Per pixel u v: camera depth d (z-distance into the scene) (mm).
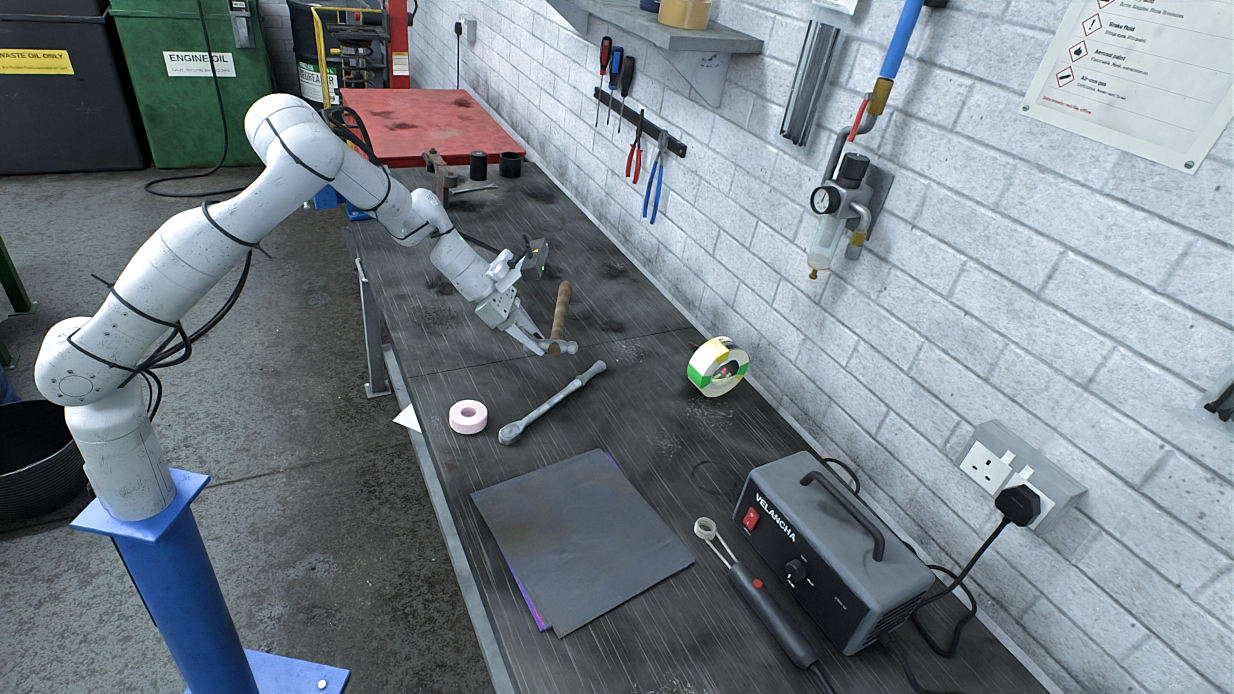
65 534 1862
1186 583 766
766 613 924
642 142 1715
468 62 2962
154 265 789
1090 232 800
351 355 2690
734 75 1346
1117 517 823
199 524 1947
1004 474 910
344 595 1823
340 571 1882
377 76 3509
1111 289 789
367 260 1632
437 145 2317
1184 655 779
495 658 1531
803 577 933
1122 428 802
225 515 1985
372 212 986
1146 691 824
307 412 2389
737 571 973
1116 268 780
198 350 2592
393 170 2118
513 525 1019
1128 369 786
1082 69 777
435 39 3412
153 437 967
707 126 1455
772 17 1223
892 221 1057
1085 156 791
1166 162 718
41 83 3398
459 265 1128
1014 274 892
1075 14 774
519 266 1142
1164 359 751
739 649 903
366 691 1621
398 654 1707
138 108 3944
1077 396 844
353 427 2357
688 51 1294
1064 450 870
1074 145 800
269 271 3128
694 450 1220
